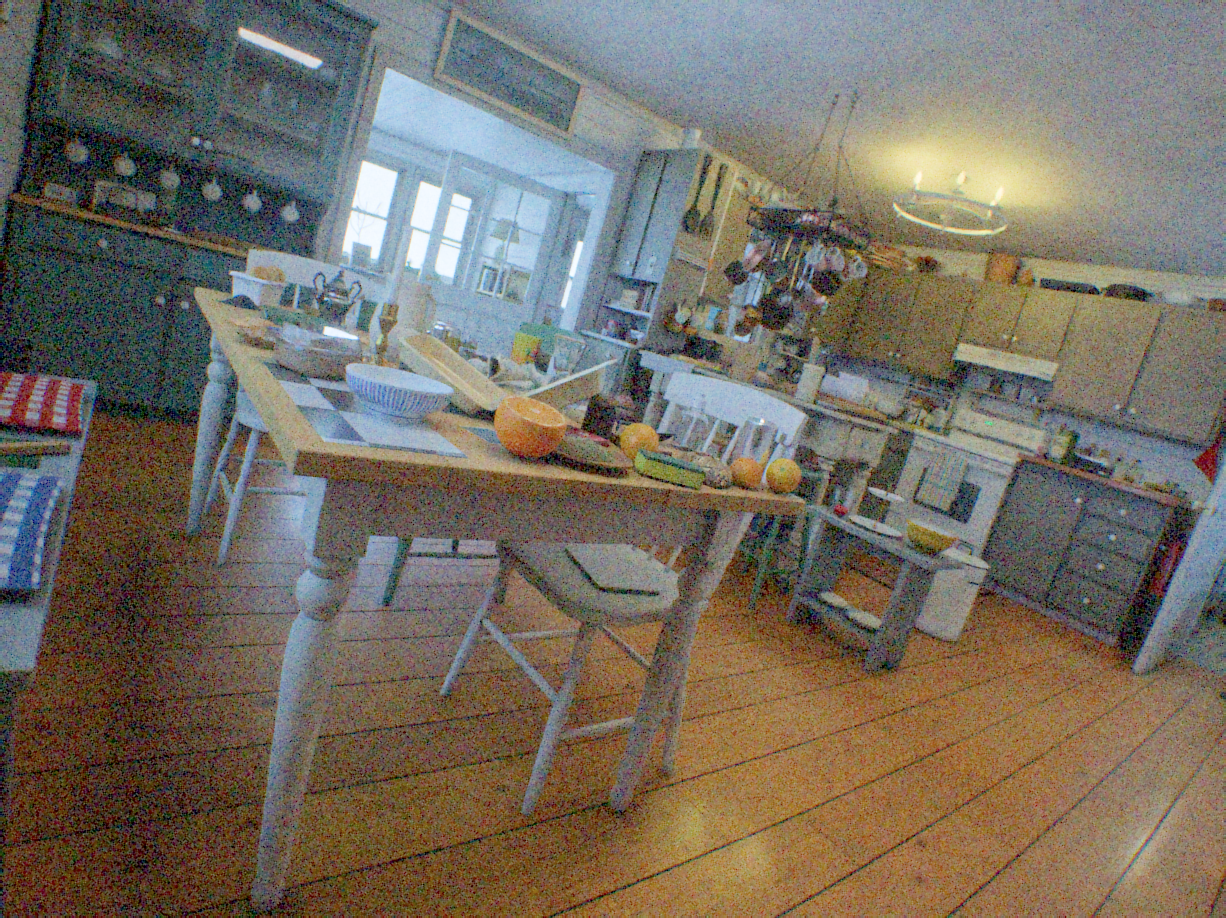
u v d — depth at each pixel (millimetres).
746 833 1391
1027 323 4680
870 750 1879
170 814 1027
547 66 3807
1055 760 2118
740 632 2501
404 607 1958
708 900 1179
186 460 2577
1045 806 1811
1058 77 2484
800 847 1389
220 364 1873
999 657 3035
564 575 1370
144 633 1458
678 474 1024
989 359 4769
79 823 958
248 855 1001
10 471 1073
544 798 1334
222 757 1181
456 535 926
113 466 2304
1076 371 4392
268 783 876
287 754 856
